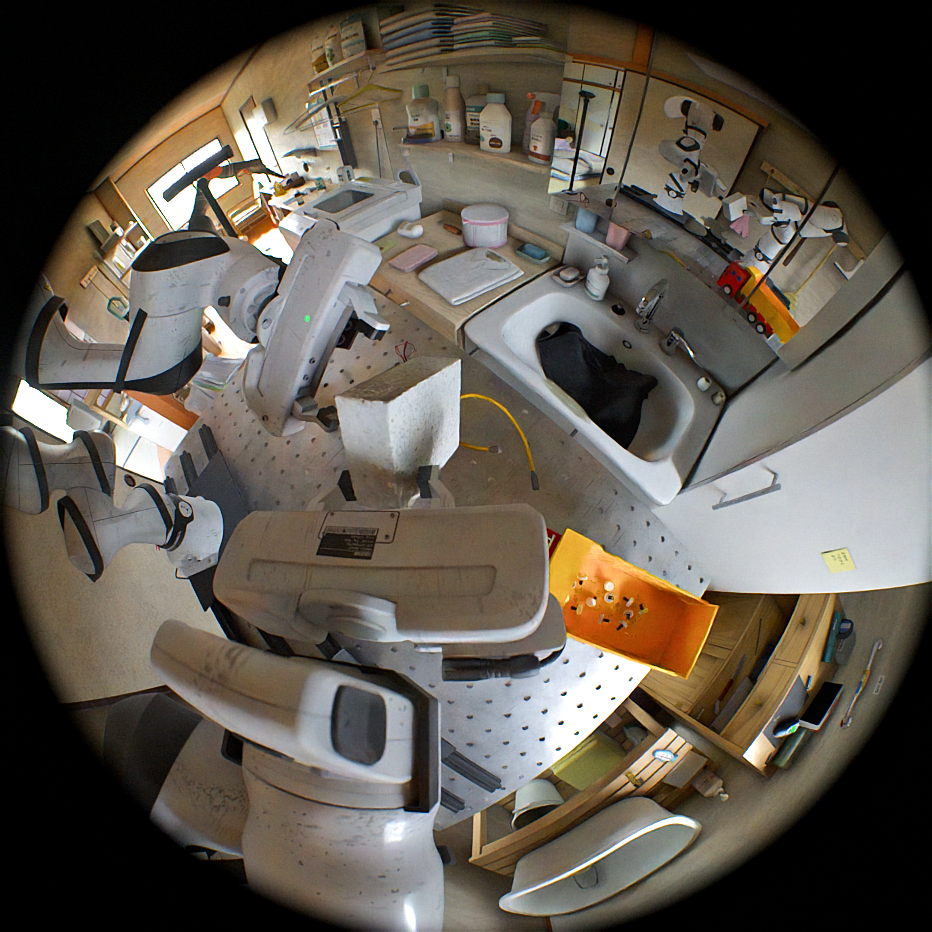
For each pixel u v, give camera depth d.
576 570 0.354
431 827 0.056
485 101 0.390
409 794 0.058
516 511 0.158
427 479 0.193
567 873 0.224
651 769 0.504
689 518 0.679
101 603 0.269
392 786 0.057
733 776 0.357
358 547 0.145
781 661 0.436
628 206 0.430
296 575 0.134
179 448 0.619
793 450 0.301
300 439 0.610
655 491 0.640
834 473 0.233
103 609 0.266
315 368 0.237
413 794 0.059
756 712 0.379
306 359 0.209
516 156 0.506
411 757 0.067
